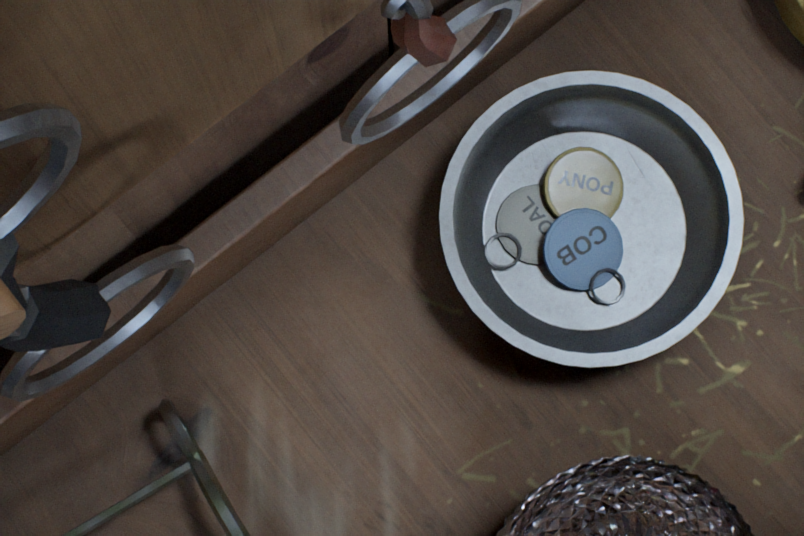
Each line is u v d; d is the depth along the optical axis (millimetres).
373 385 848
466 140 830
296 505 840
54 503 840
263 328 852
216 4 554
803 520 839
